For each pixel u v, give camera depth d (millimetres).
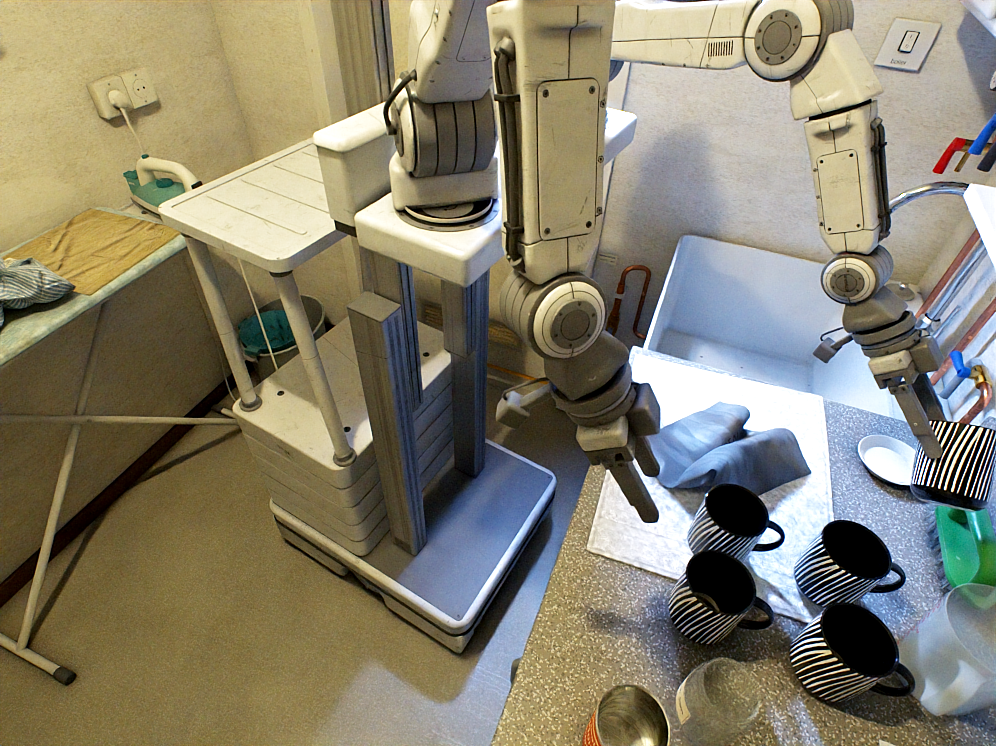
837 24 599
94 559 1704
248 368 2277
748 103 1315
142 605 1611
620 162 1518
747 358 1651
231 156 1906
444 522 1590
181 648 1532
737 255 1526
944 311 1151
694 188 1488
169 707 1430
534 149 341
